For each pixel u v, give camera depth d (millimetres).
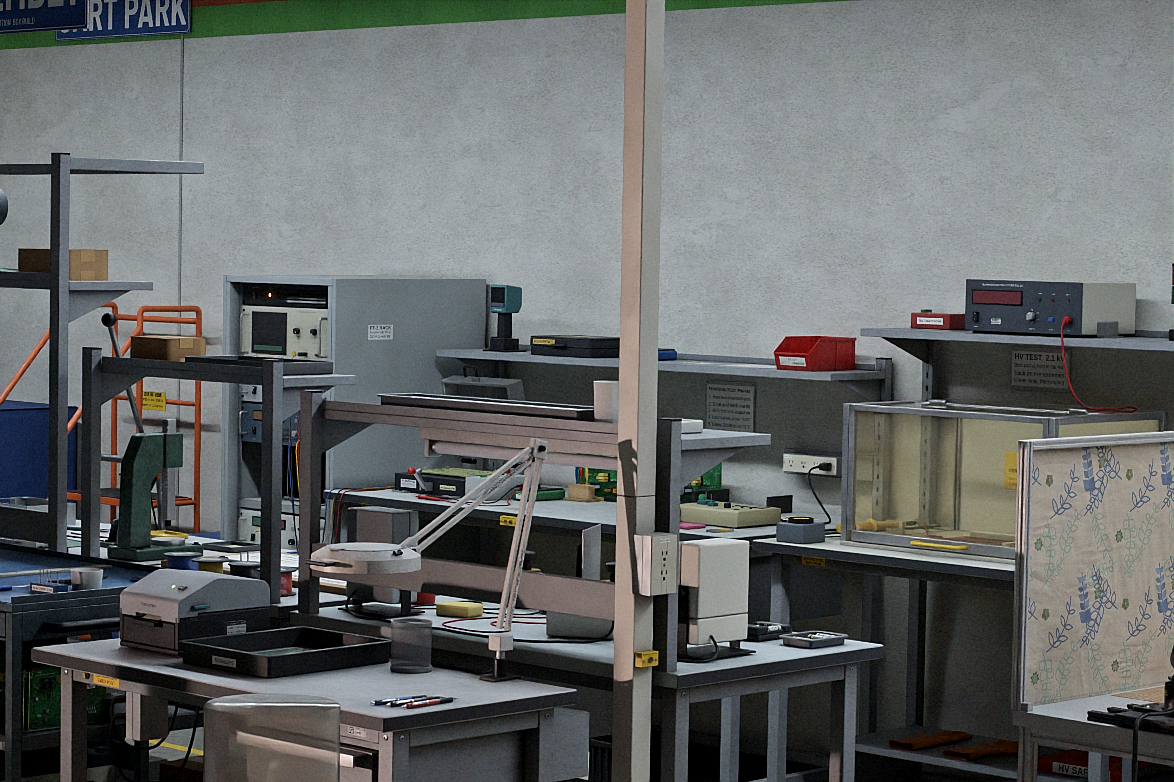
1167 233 8076
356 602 6499
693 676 5658
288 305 9727
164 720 6036
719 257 9262
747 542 5902
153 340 6992
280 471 6565
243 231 10961
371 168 10435
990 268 8510
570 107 9716
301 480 6413
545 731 5405
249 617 5830
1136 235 8148
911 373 8728
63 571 6515
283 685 5396
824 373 8566
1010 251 8458
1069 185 8304
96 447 7046
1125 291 8032
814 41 8959
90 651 5779
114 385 7098
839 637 6054
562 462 6050
